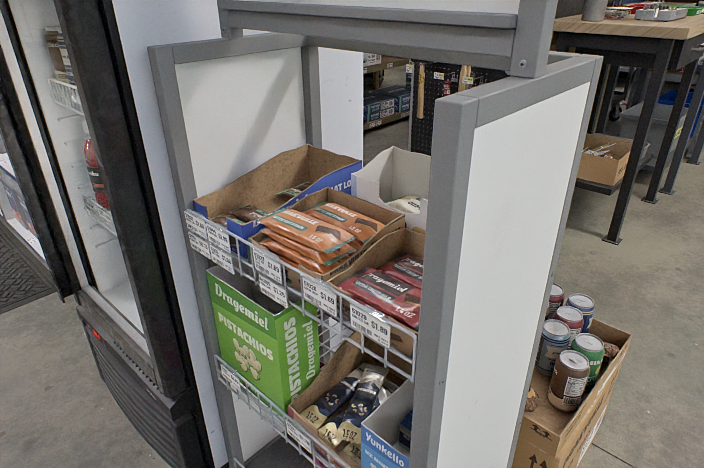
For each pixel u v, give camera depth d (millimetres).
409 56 703
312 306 775
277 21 642
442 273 434
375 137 3590
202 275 829
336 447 767
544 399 1053
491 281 522
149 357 989
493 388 653
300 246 633
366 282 585
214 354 908
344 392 844
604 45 1932
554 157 542
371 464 684
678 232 2256
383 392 843
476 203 435
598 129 2774
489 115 398
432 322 465
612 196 2619
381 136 3610
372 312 526
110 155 722
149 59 671
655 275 1943
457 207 408
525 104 441
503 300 570
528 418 941
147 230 805
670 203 2533
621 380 1451
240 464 1027
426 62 2295
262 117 838
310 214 721
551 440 919
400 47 708
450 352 502
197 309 933
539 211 563
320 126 919
